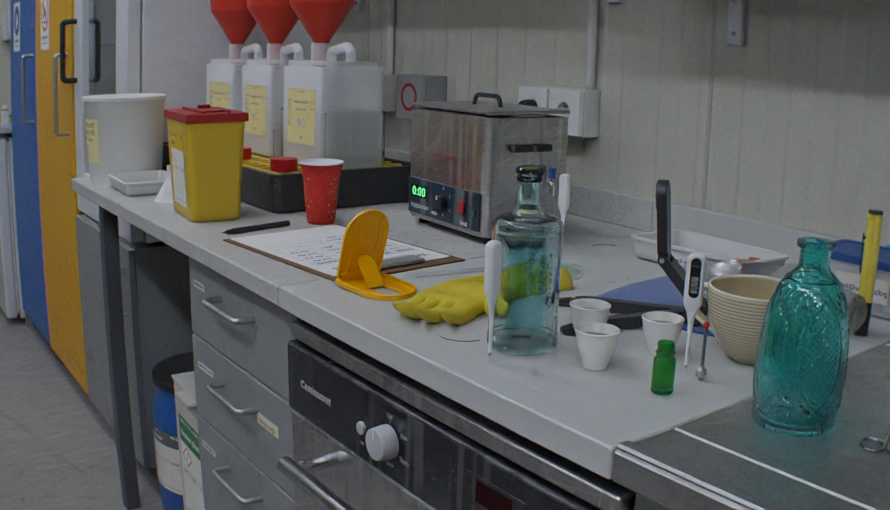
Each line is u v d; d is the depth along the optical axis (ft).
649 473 2.259
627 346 3.212
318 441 3.848
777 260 4.182
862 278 3.325
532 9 5.987
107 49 8.681
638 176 5.411
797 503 2.037
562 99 5.601
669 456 2.311
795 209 4.541
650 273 4.312
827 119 4.319
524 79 6.135
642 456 2.282
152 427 7.823
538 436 2.601
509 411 2.697
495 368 2.957
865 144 4.160
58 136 8.812
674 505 2.198
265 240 4.718
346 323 3.438
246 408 4.609
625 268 4.399
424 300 3.568
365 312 3.540
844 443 2.376
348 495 3.686
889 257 3.688
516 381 2.844
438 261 4.386
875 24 4.022
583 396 2.728
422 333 3.302
